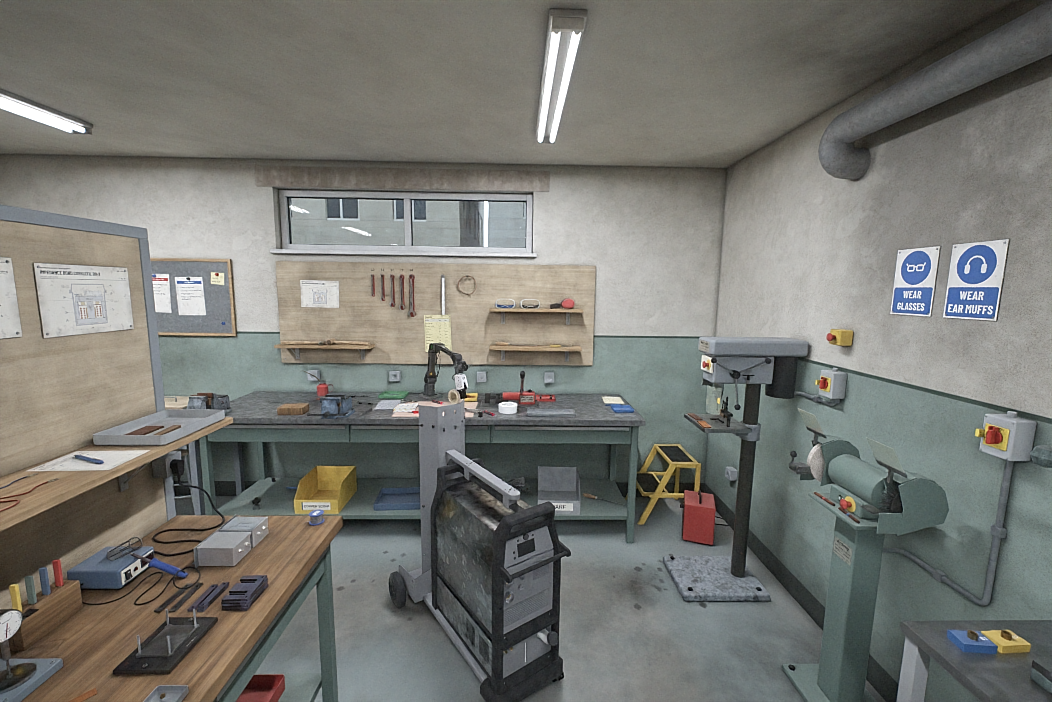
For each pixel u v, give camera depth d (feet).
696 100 7.316
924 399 5.766
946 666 3.669
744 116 7.957
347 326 11.581
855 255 6.972
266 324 11.605
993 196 4.953
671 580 8.893
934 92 5.084
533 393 10.654
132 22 5.342
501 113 7.968
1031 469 4.561
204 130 9.052
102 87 7.127
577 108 7.703
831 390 7.152
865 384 6.745
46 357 4.152
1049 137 4.435
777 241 9.076
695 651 7.149
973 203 5.170
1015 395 4.714
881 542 5.792
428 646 7.177
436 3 4.909
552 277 11.520
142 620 3.937
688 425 12.221
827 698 6.279
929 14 4.986
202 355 11.679
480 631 6.136
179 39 5.699
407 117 8.215
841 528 6.031
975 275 5.128
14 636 3.573
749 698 6.335
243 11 5.098
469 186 11.223
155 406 5.411
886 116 5.759
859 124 6.167
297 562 4.792
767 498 9.342
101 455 4.275
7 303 3.820
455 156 10.611
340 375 11.829
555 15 4.974
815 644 7.324
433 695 6.316
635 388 12.047
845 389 7.155
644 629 7.598
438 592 7.262
